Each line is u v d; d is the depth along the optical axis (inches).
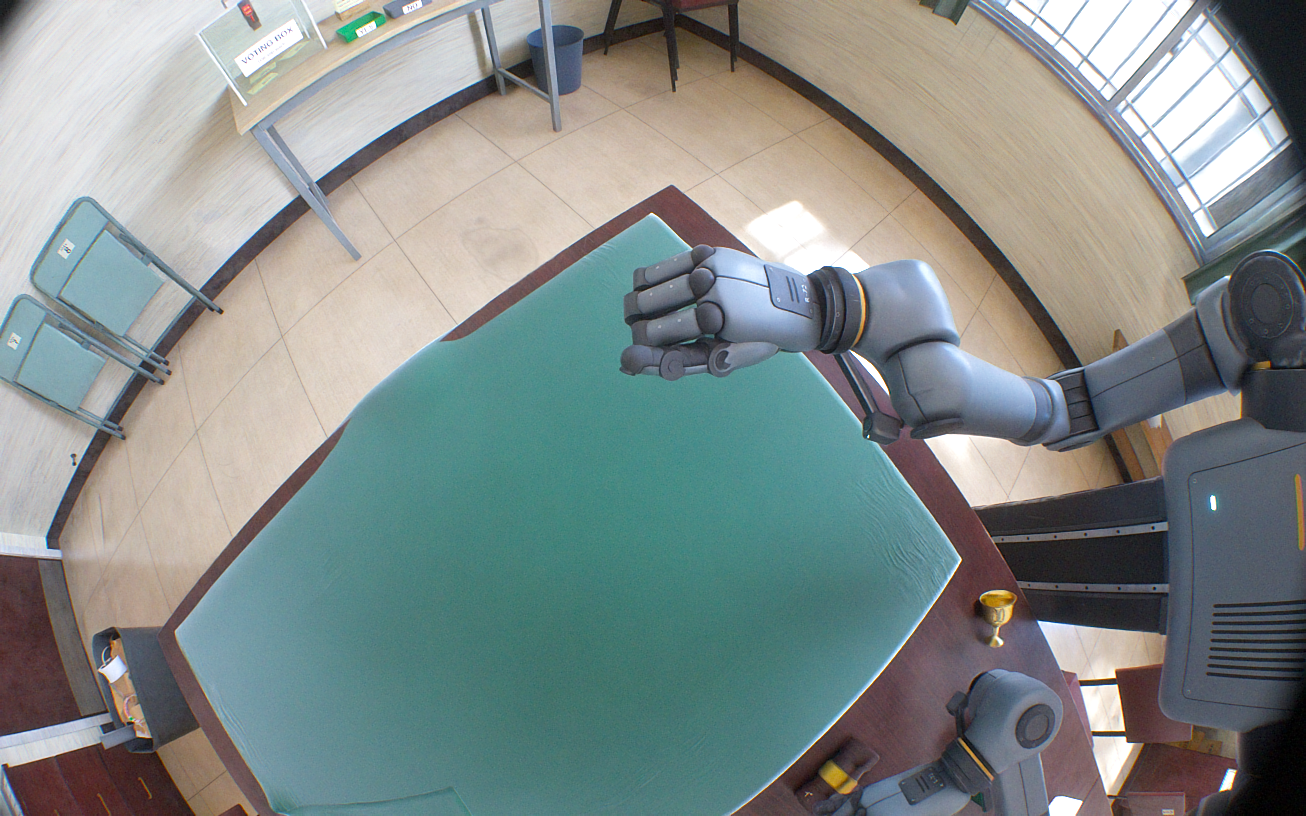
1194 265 19.41
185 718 23.81
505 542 16.11
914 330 9.28
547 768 13.70
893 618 15.46
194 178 34.70
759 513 16.62
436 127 61.08
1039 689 7.70
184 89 23.90
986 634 15.08
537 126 60.71
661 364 9.21
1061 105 27.23
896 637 15.22
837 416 17.76
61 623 29.31
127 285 32.81
